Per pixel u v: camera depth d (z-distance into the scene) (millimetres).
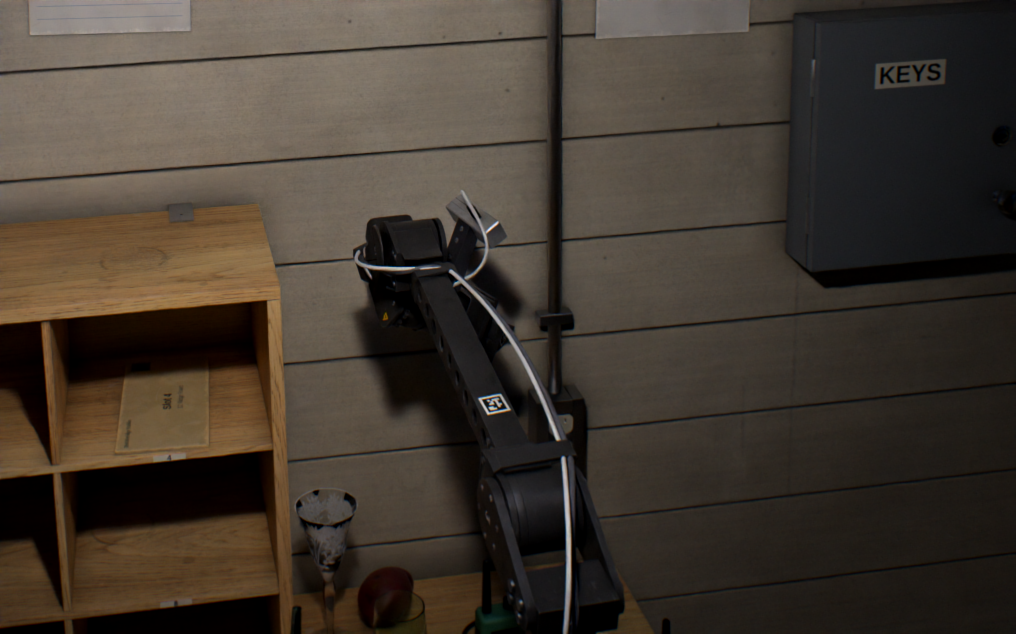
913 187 1816
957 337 1958
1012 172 1834
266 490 1660
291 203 1768
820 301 1914
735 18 1811
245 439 1521
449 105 1776
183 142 1731
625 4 1784
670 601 1971
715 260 1877
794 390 1934
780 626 2007
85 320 1727
